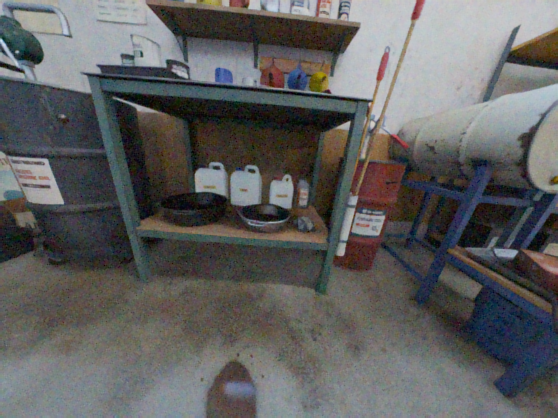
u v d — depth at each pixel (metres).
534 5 0.870
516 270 0.545
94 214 0.716
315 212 1.063
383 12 0.881
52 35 0.898
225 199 0.917
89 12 0.867
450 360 0.550
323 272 0.749
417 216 1.206
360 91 1.014
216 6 0.713
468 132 0.629
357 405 0.430
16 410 0.363
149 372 0.456
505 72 0.979
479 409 0.436
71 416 0.365
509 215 1.309
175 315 0.623
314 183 1.132
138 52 0.480
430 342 0.605
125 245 0.824
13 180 0.919
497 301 0.559
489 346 0.576
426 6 0.872
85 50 0.925
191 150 1.061
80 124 0.615
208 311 0.654
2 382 0.402
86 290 0.683
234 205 1.055
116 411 0.380
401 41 0.926
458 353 0.573
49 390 0.399
